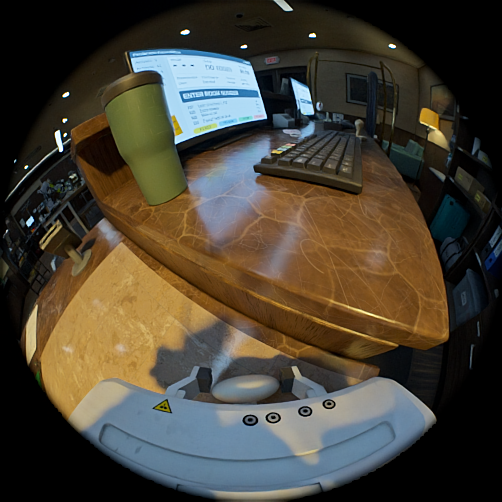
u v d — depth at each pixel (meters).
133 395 0.051
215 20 0.589
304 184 0.176
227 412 0.057
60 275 0.275
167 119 0.135
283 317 0.129
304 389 0.085
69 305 0.197
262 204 0.155
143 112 0.105
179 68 0.193
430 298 0.063
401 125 1.809
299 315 0.110
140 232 0.211
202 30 0.786
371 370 0.110
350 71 1.575
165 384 0.123
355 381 0.106
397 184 0.171
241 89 0.369
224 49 1.638
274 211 0.144
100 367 0.123
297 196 0.159
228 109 0.359
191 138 0.302
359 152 0.230
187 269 0.181
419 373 0.429
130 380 0.120
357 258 0.098
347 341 0.103
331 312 0.086
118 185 0.343
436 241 1.029
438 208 0.950
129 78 0.068
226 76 0.304
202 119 0.306
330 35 0.844
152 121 0.119
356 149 0.246
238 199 0.167
